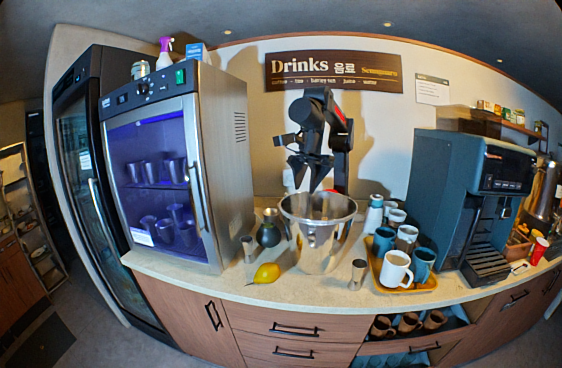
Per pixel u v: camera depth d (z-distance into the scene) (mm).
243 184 704
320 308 445
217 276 561
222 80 493
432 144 549
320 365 611
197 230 455
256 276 520
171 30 1036
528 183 264
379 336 561
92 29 577
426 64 655
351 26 1161
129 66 564
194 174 445
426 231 582
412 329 540
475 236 479
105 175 552
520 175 271
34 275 726
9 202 639
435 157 535
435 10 619
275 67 816
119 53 491
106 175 556
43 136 2913
